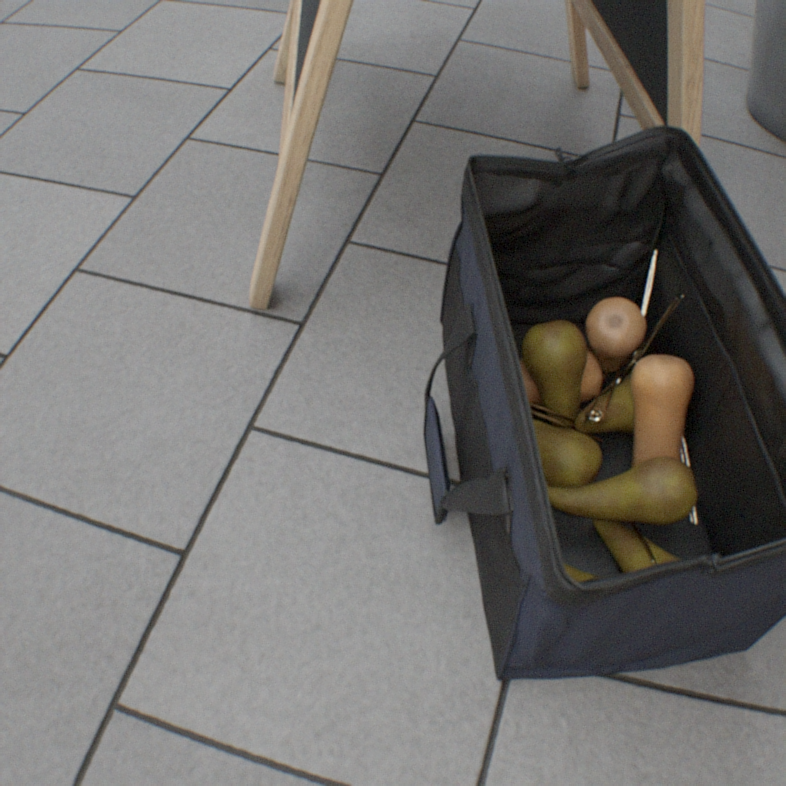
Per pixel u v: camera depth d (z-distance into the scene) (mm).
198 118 1131
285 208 768
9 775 542
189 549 686
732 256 601
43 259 920
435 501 694
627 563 660
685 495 634
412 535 708
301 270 924
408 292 908
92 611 641
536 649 577
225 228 968
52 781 544
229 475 738
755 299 569
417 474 750
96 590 654
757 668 633
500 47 1322
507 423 568
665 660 620
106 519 699
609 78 1275
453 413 785
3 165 1047
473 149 1105
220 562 680
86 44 1290
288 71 880
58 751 560
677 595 509
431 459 706
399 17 1382
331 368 829
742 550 632
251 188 1022
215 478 735
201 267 920
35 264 914
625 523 718
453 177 1058
